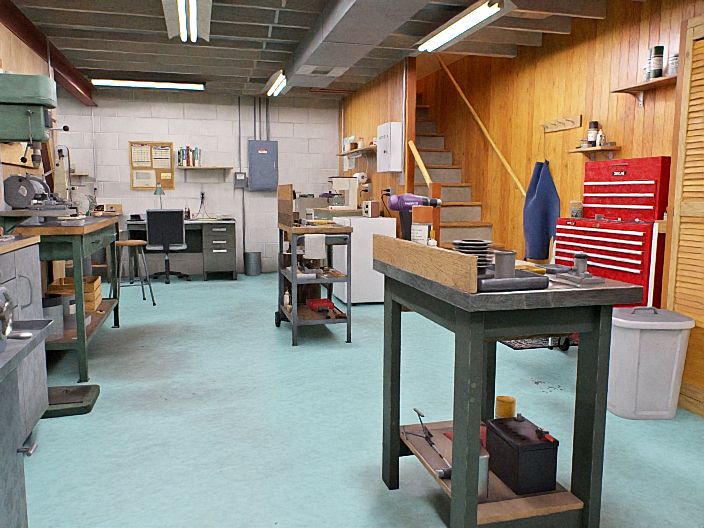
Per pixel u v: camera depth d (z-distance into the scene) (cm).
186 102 746.3
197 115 751.6
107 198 736.4
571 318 155.9
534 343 422.0
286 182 791.4
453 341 429.7
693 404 290.0
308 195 783.3
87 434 262.3
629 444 253.8
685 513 199.1
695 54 283.0
